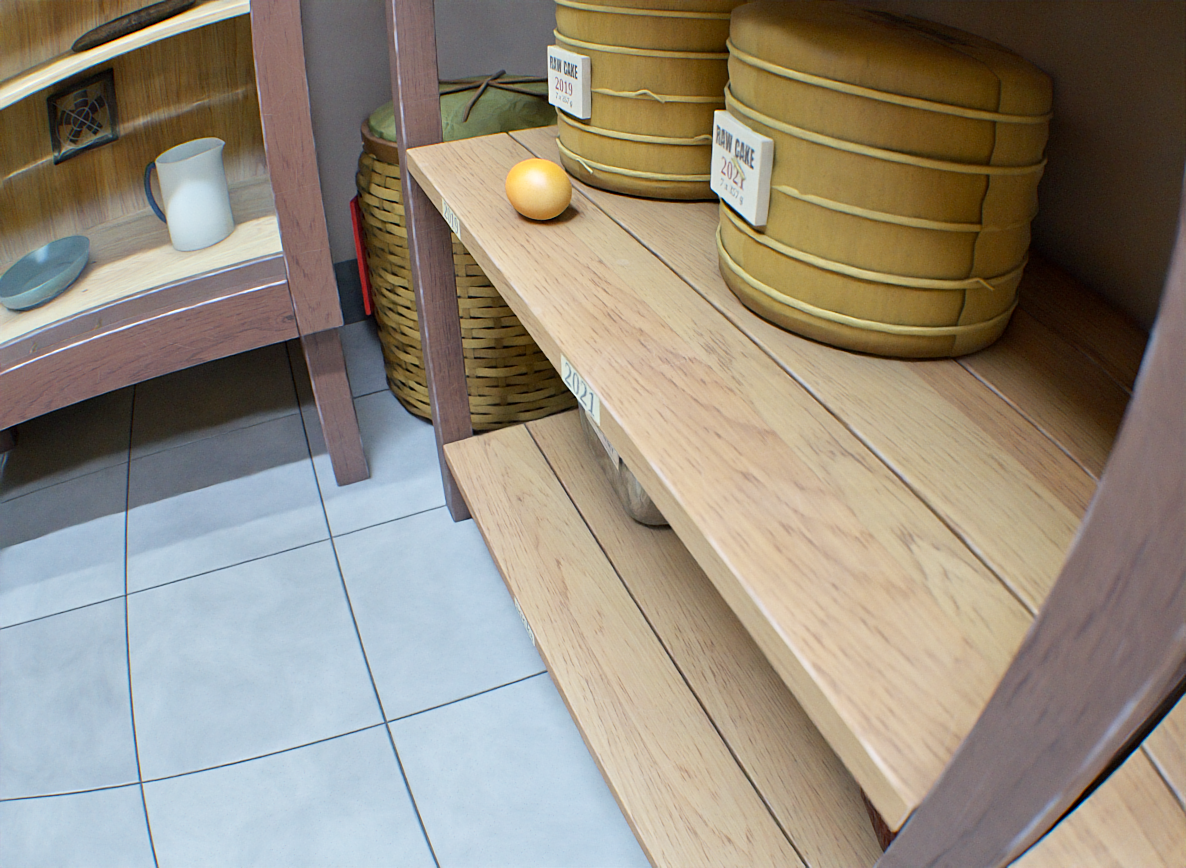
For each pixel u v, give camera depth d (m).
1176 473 0.123
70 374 0.792
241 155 1.149
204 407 1.256
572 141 0.637
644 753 0.649
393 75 0.713
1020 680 0.179
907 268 0.407
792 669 0.297
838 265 0.419
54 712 0.770
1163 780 0.224
